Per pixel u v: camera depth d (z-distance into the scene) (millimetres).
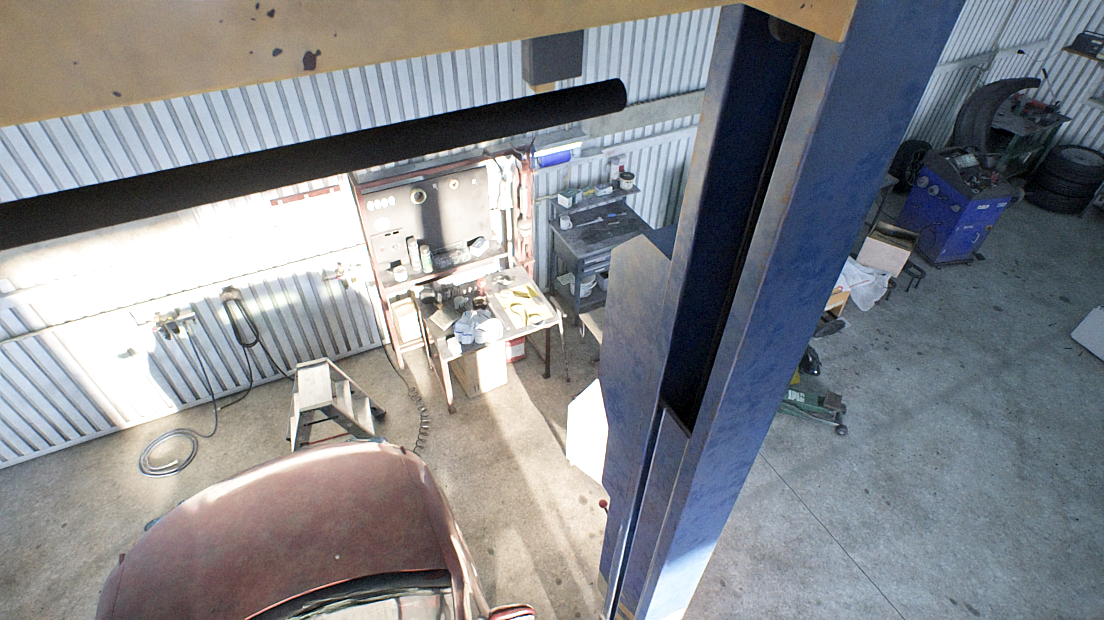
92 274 3633
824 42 694
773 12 740
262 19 413
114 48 386
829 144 778
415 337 4842
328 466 3169
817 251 938
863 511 3976
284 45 429
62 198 488
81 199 491
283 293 4366
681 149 5233
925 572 3676
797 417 4547
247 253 4038
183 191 517
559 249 5094
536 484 4133
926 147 6631
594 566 3710
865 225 6424
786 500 4037
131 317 3918
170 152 3446
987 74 6621
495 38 495
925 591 3592
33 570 3705
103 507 4017
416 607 2568
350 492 3017
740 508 3995
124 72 397
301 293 4451
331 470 3143
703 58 4721
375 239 3976
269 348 4621
